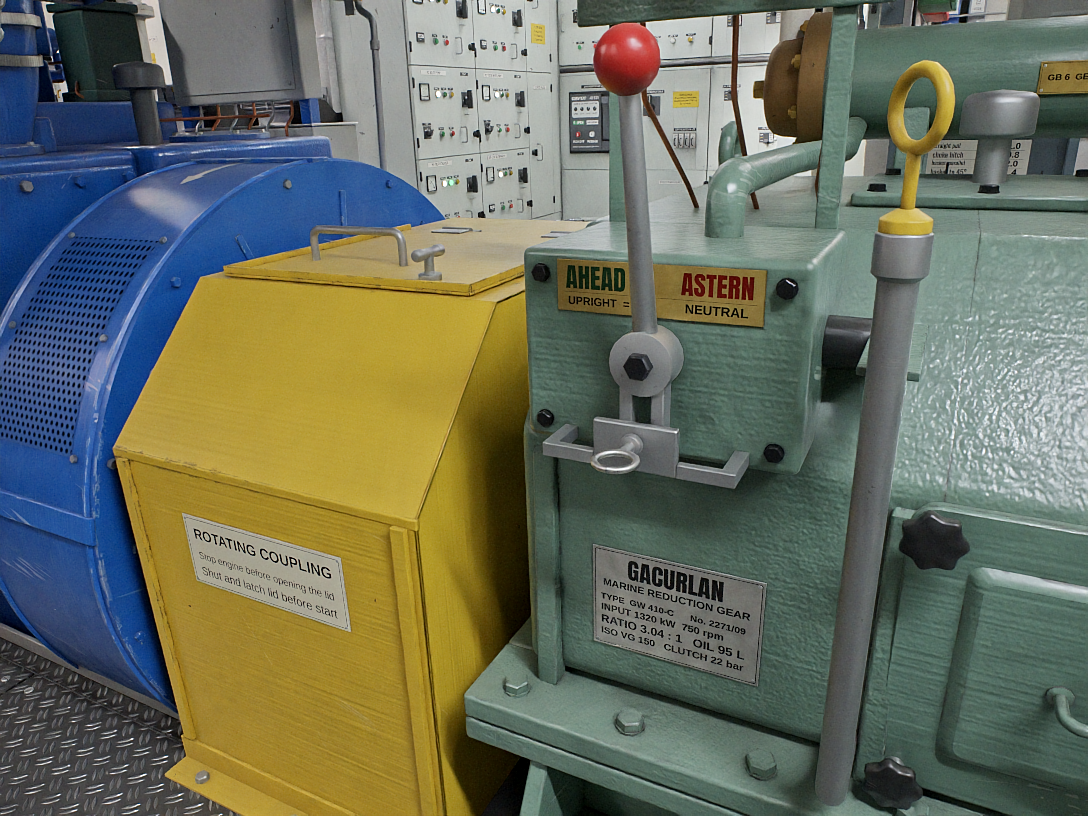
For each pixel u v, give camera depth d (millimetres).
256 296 1042
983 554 595
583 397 675
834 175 682
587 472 753
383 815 1009
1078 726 560
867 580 552
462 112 3808
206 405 988
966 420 622
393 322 934
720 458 635
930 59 1064
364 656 917
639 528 747
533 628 856
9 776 1171
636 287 576
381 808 1006
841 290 700
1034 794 639
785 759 738
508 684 831
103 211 1279
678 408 637
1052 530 567
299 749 1049
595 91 4569
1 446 1153
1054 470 586
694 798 738
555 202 4829
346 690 956
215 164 1424
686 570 736
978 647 612
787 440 604
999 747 631
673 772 736
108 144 1770
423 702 889
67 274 1188
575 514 776
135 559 1127
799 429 598
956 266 673
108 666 1235
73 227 1268
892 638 653
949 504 605
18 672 1399
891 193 860
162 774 1168
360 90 3570
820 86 1108
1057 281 637
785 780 714
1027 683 604
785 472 614
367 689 936
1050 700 597
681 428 642
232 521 949
